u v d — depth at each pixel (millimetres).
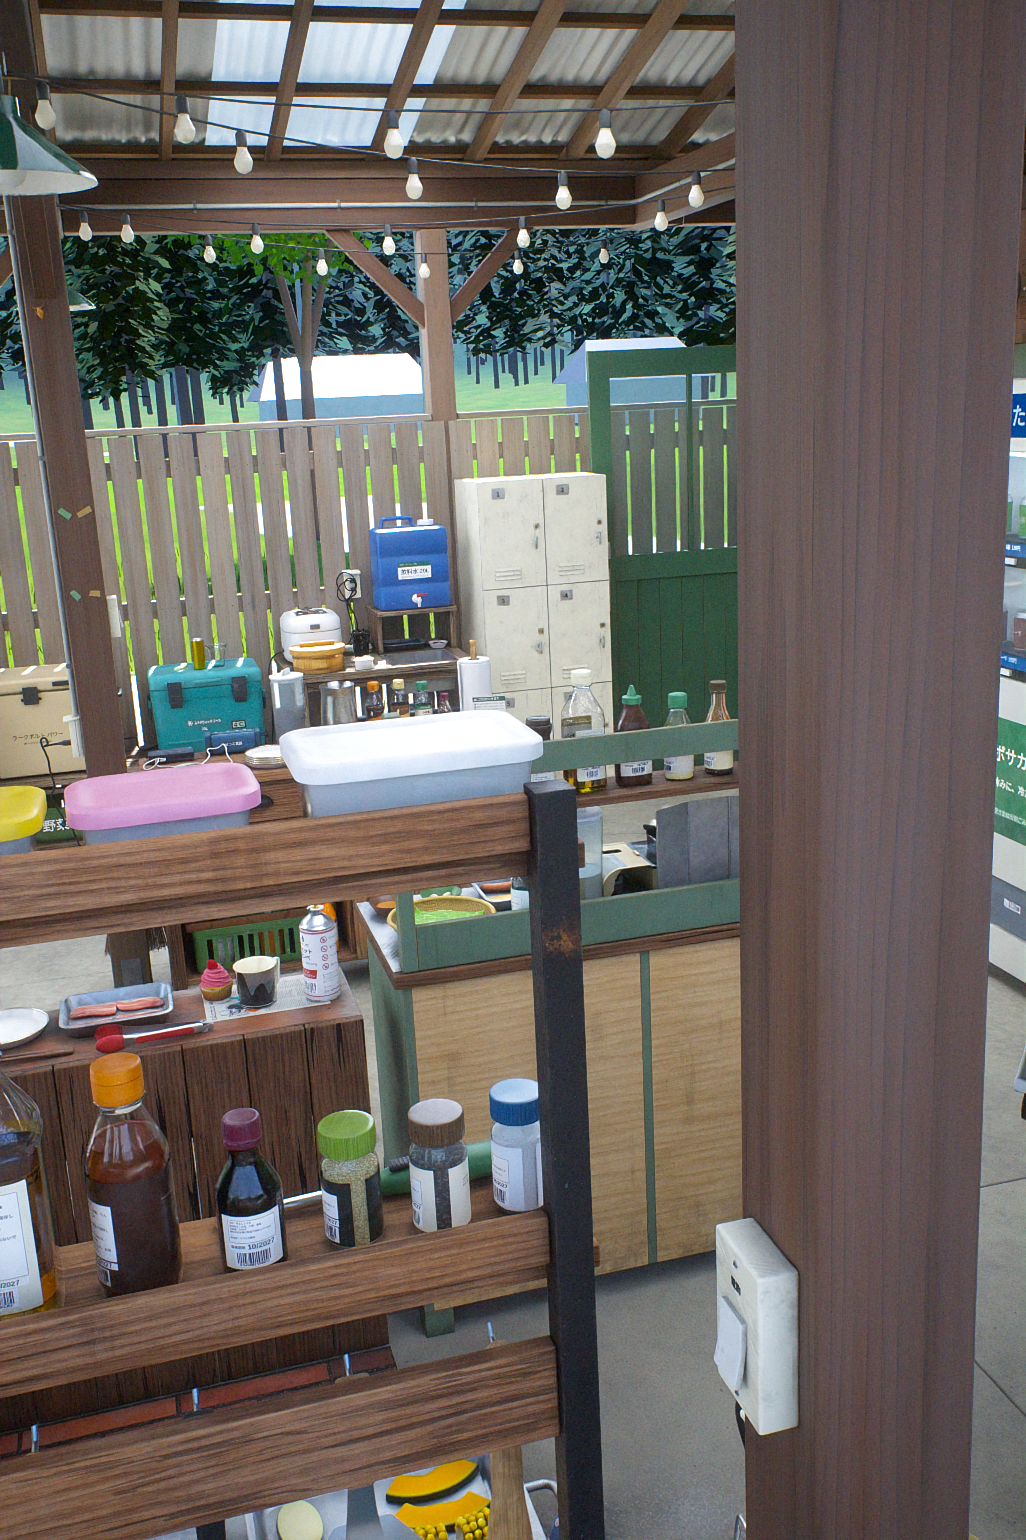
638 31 5660
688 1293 3009
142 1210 1044
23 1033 2701
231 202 6137
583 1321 1087
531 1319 2949
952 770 846
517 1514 1170
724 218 6753
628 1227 2978
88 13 5004
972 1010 892
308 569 6570
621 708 7004
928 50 739
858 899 849
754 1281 933
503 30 5528
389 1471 1080
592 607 6532
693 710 7101
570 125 6450
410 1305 1077
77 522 4205
